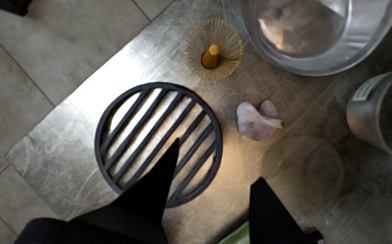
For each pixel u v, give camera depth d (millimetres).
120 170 331
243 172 346
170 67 333
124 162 348
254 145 341
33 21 1192
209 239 357
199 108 338
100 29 1189
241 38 327
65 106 342
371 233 351
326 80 330
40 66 1214
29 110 1237
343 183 344
